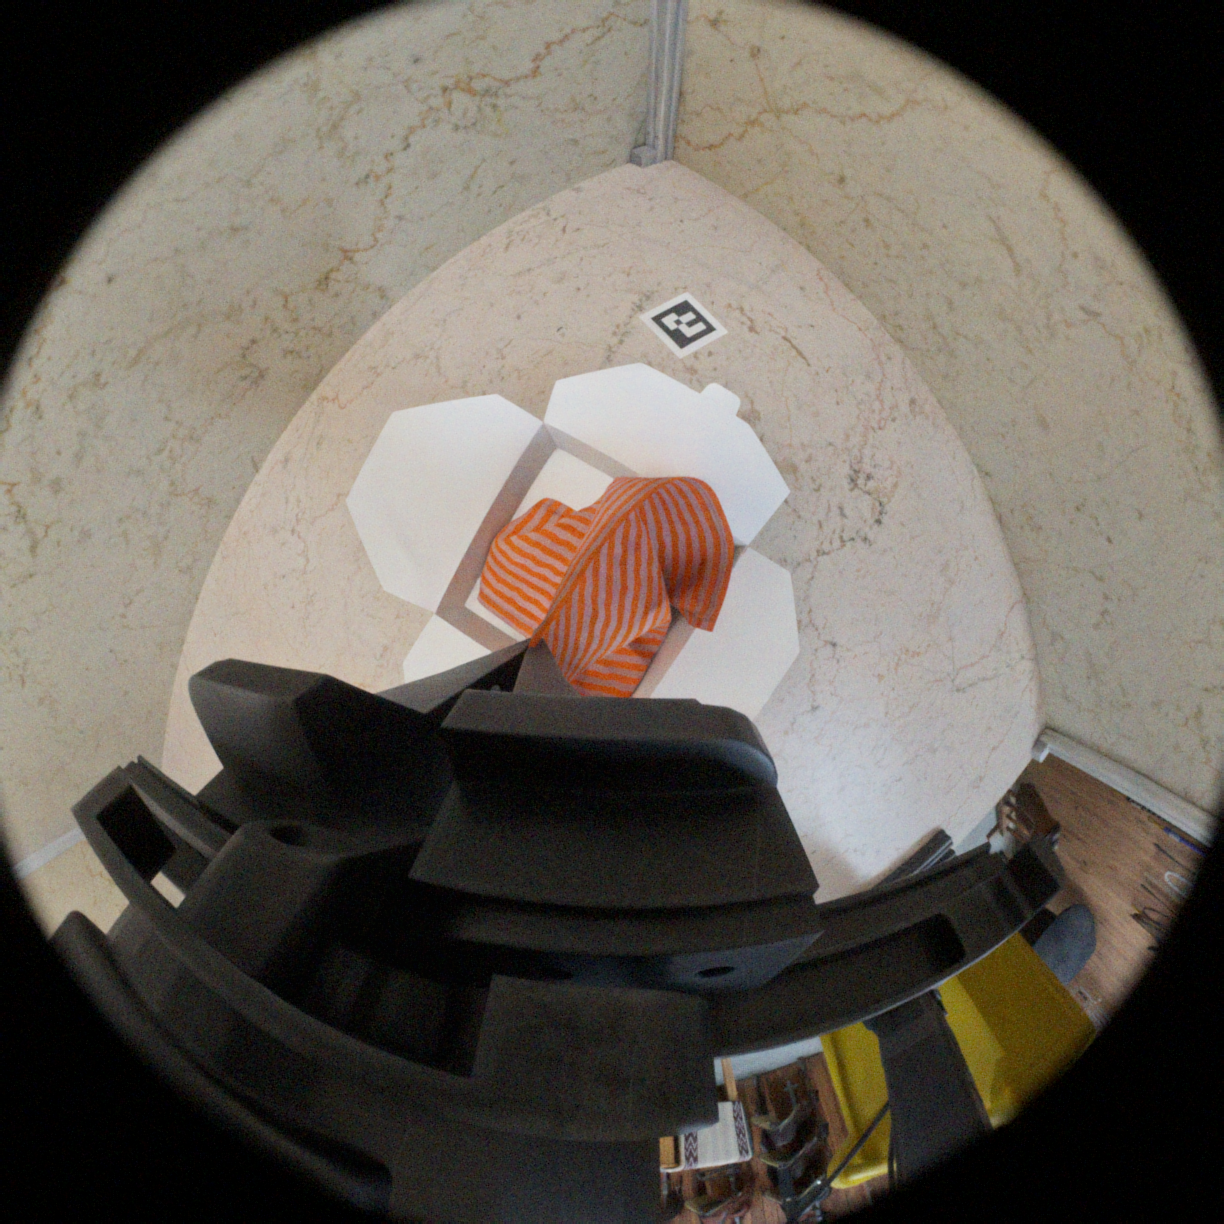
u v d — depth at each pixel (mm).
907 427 206
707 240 191
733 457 166
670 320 206
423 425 166
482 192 152
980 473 202
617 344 211
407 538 185
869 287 171
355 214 109
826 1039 676
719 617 197
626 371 153
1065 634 172
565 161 153
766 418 214
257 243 77
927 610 225
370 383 220
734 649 191
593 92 86
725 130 112
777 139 98
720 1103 801
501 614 237
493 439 184
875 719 239
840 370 203
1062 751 193
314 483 233
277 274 108
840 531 222
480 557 223
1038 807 728
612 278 202
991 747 239
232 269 78
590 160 160
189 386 113
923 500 213
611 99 96
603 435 183
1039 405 109
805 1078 1256
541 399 219
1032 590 201
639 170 178
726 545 199
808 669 236
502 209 178
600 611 162
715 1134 563
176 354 87
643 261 198
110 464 83
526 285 205
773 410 213
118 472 94
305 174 58
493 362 216
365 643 250
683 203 184
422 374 219
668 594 223
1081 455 94
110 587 128
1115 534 88
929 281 122
